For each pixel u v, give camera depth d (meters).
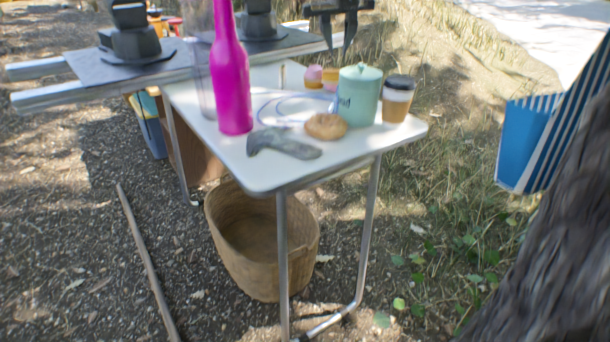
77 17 5.414
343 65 2.176
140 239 1.356
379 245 1.365
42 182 1.724
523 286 0.349
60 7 6.216
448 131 1.726
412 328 1.077
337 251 1.349
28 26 4.865
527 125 0.451
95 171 1.804
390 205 1.503
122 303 1.157
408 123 0.761
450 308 1.134
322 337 1.057
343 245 1.366
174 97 0.887
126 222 1.489
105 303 1.157
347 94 0.708
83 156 1.942
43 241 1.394
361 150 0.664
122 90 0.907
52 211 1.550
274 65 1.114
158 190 1.666
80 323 1.097
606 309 0.246
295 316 1.116
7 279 1.238
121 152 1.978
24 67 0.979
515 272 0.402
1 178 1.762
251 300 1.165
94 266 1.289
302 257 1.050
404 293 1.131
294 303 1.151
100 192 1.667
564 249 0.296
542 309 0.315
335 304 1.153
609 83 0.301
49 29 4.704
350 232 1.432
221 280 1.233
